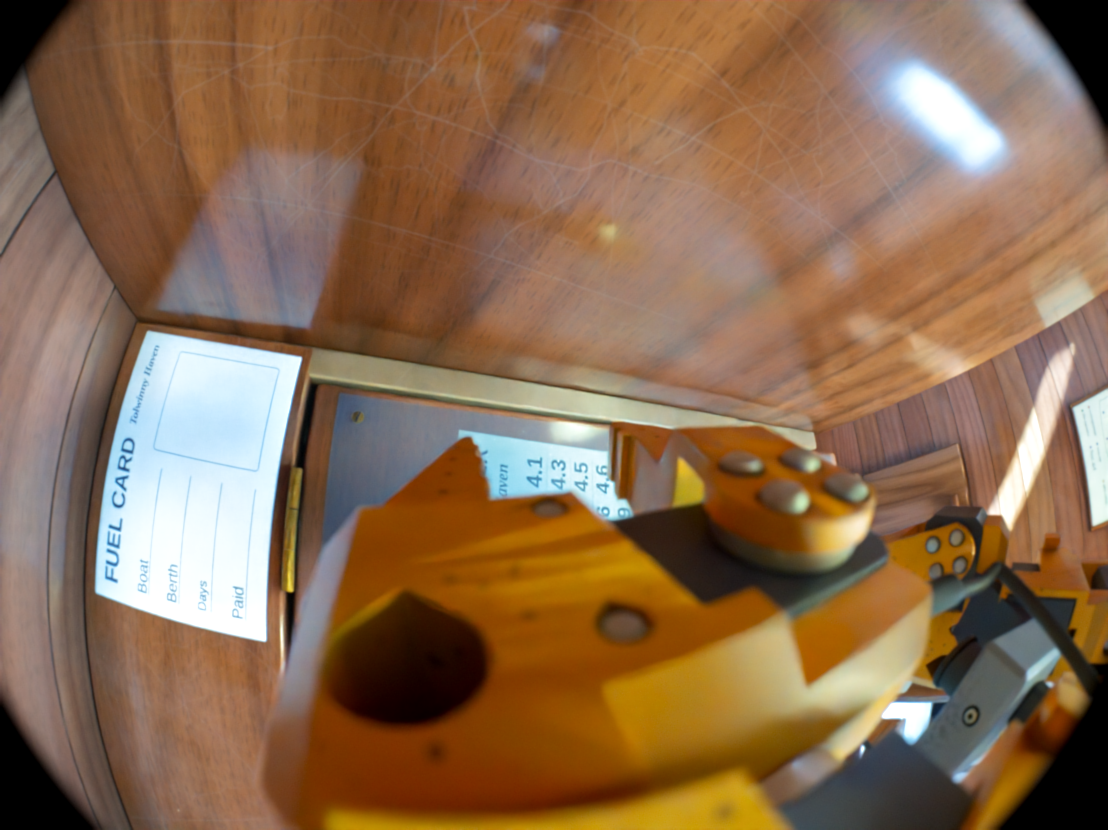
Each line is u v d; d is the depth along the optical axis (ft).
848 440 3.661
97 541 0.378
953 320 0.576
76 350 0.350
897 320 0.604
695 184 0.390
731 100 0.287
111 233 0.328
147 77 0.170
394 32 0.225
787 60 0.233
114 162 0.235
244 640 0.463
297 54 0.221
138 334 0.522
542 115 0.318
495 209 0.430
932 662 0.276
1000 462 2.005
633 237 0.474
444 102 0.298
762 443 0.189
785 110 0.284
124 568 0.391
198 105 0.229
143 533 0.432
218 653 0.431
